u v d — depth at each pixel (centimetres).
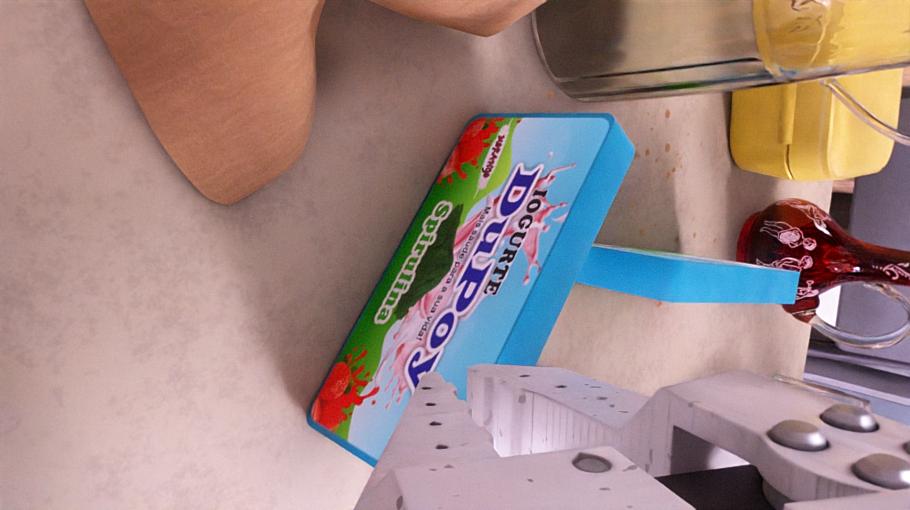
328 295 26.4
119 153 20.5
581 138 24.8
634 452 9.6
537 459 7.7
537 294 22.7
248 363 24.4
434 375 13.6
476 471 7.4
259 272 24.2
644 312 42.5
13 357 19.3
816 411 8.2
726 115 46.1
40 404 19.9
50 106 19.0
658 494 6.9
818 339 249.2
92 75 19.6
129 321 21.4
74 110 19.4
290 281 25.1
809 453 7.1
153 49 19.4
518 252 23.8
